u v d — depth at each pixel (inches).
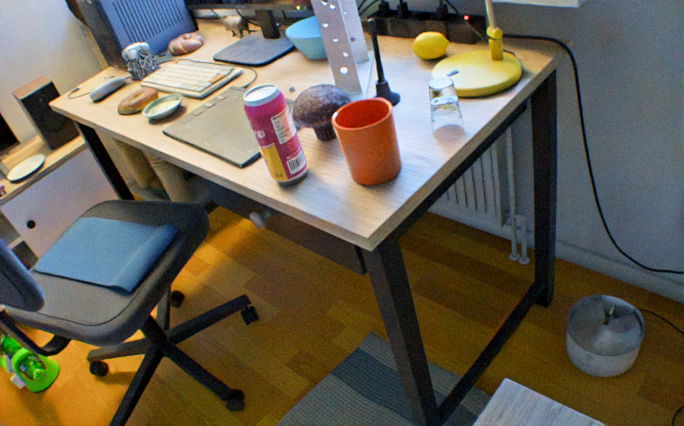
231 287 68.55
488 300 56.58
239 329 62.50
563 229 55.86
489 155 51.51
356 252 29.47
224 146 35.55
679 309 48.89
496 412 29.32
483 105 32.10
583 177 49.68
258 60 46.75
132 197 66.79
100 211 55.59
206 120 39.69
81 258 48.57
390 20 43.40
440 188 33.79
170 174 79.85
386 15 44.42
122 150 87.18
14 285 33.77
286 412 52.08
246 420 52.40
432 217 69.25
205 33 60.67
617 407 43.38
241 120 38.00
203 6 51.53
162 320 60.21
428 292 59.69
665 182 43.41
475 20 38.71
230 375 57.43
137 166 89.47
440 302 58.13
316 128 32.58
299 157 29.58
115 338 41.49
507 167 52.16
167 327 59.95
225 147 35.40
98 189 74.76
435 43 37.40
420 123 32.20
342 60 35.37
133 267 44.51
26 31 73.96
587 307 48.19
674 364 44.74
